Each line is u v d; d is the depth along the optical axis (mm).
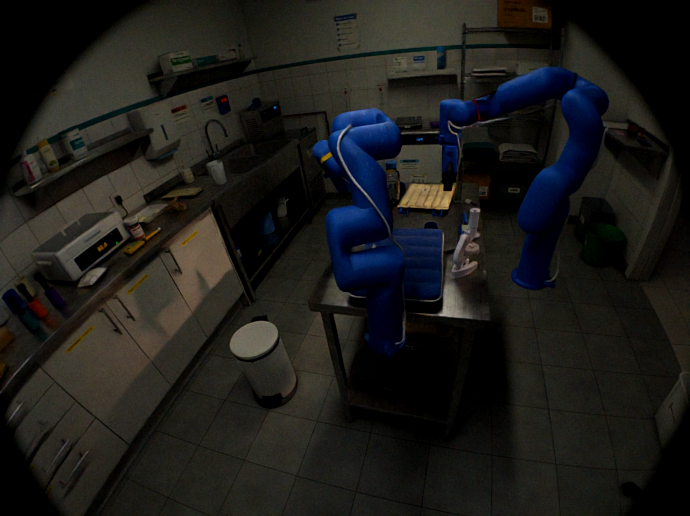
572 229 2807
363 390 1587
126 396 1513
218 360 2129
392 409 1488
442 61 2601
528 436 1479
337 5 2595
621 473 1247
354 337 2135
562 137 2452
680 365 1581
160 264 1668
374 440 1583
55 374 1163
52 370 1150
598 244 2249
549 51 2347
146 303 1602
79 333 1262
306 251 3072
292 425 1701
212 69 2576
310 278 2721
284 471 1514
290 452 1586
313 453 1569
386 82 2945
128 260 1488
